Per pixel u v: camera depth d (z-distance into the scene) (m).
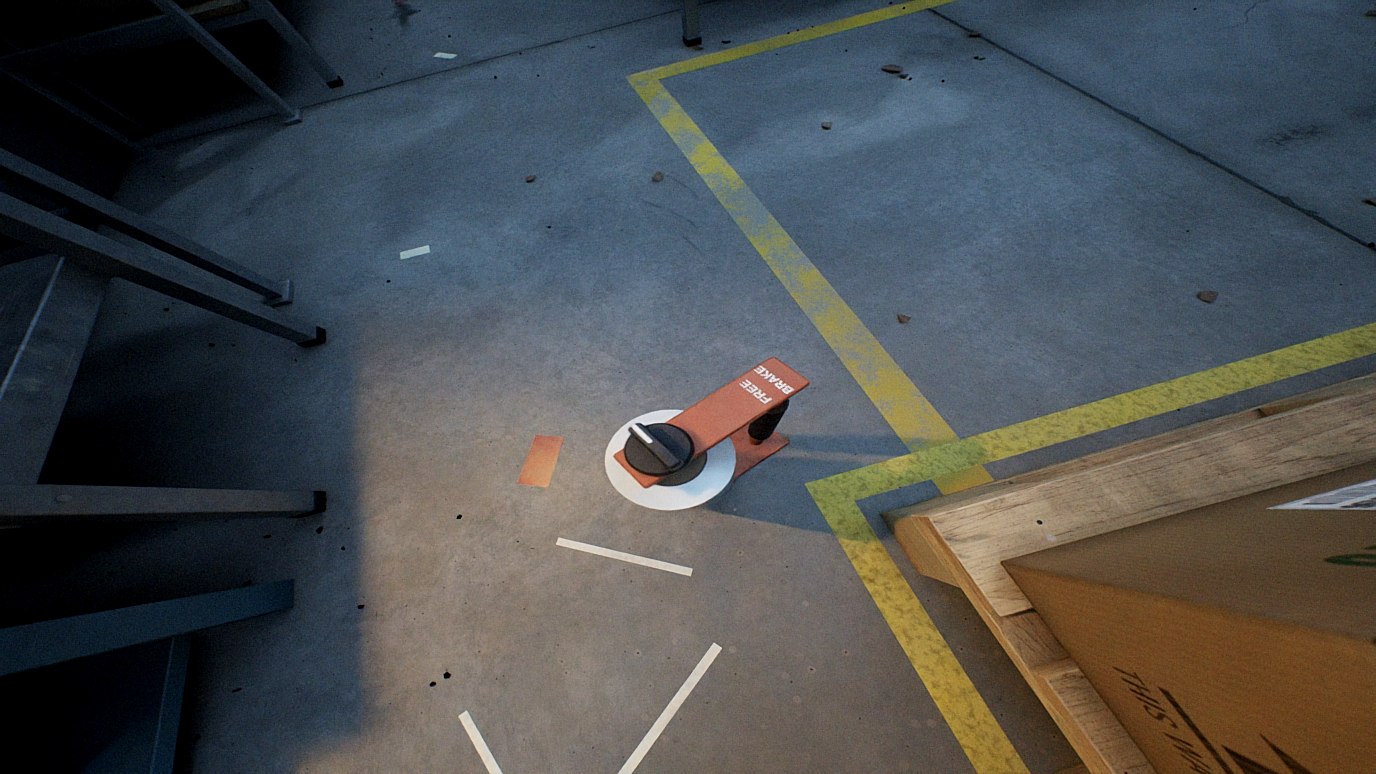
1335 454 0.388
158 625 0.435
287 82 1.327
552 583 0.541
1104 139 0.802
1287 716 0.199
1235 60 0.865
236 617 0.500
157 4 0.918
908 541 0.481
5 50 1.020
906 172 0.821
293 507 0.582
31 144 1.009
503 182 0.954
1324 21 0.891
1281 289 0.617
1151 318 0.619
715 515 0.558
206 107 1.309
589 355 0.703
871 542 0.521
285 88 1.308
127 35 0.955
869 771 0.424
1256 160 0.736
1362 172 0.698
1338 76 0.810
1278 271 0.631
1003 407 0.582
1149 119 0.813
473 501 0.606
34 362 0.445
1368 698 0.166
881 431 0.586
